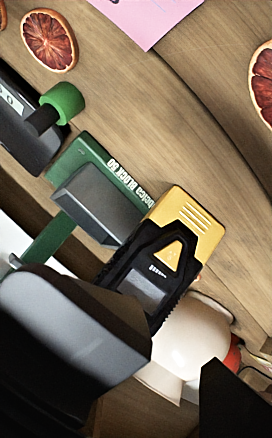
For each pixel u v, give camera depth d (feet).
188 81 0.413
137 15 0.336
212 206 0.685
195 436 2.279
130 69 0.468
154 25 0.339
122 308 0.206
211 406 0.328
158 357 1.219
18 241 1.556
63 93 0.605
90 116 0.699
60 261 1.816
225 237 0.765
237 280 0.945
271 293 0.840
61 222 1.229
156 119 0.552
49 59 0.557
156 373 1.195
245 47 0.291
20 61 0.652
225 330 1.235
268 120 0.360
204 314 1.245
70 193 0.802
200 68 0.374
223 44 0.309
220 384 0.350
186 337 1.174
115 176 0.817
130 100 0.549
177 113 0.498
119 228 0.870
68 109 0.623
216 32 0.298
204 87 0.403
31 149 1.049
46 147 0.923
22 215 1.704
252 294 0.954
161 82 0.453
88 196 0.826
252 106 0.372
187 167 0.623
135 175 0.819
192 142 0.541
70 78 0.601
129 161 0.773
